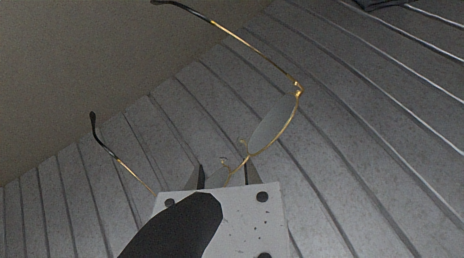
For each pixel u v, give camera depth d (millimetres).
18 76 874
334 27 153
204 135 296
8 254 483
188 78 355
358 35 117
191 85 346
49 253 420
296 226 151
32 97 951
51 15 700
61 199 455
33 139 1140
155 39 752
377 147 89
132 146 390
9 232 516
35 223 473
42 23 721
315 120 165
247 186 84
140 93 944
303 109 183
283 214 60
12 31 740
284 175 184
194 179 139
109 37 756
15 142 1151
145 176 346
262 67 249
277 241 55
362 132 107
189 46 763
